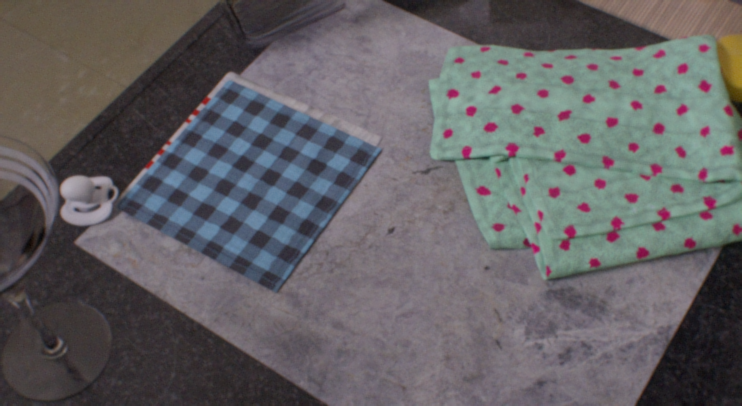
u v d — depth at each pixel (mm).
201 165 803
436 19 899
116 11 2093
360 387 690
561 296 728
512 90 802
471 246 755
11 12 2099
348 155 805
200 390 694
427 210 775
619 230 741
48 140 1894
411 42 880
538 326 714
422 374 695
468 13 903
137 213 777
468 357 701
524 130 781
